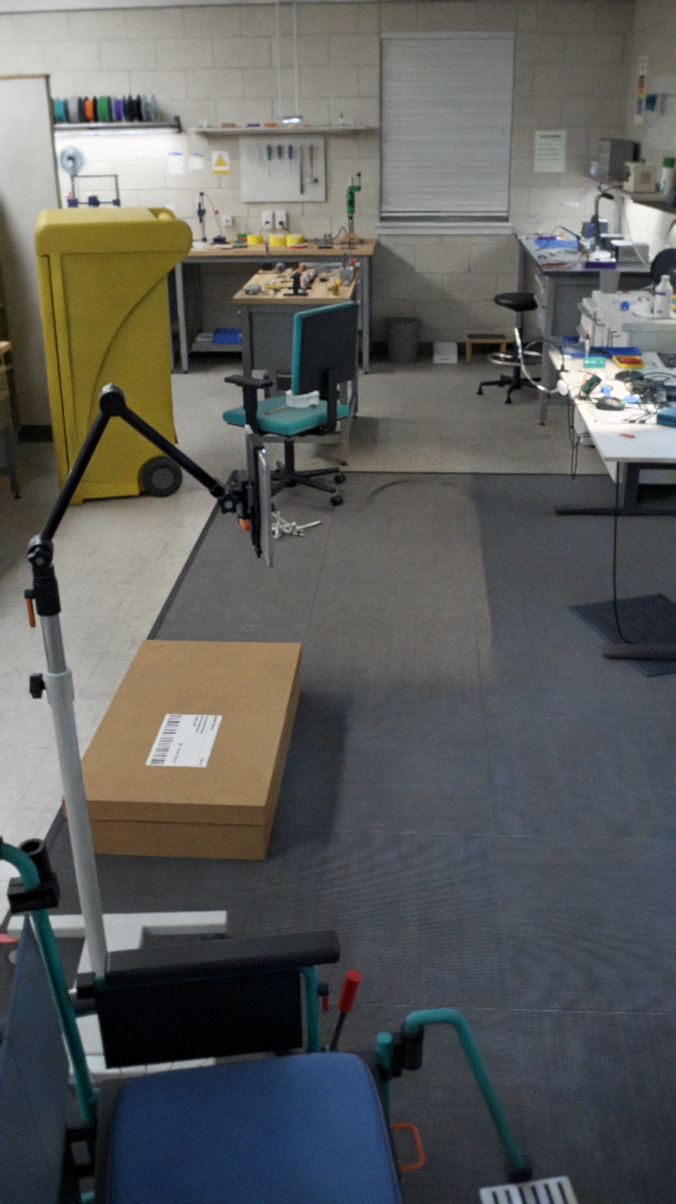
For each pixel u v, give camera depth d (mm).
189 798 2695
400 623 3989
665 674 3609
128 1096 1441
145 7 7351
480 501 5195
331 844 2802
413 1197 1876
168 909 2579
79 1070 1507
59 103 7478
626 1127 2000
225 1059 2164
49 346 4876
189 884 2662
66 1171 1483
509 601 4153
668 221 6209
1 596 4251
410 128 7593
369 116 7555
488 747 3216
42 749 3231
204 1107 1420
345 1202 1290
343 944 2465
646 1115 2023
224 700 3139
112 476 5224
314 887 2648
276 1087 1449
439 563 4503
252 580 4365
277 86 7510
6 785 3059
